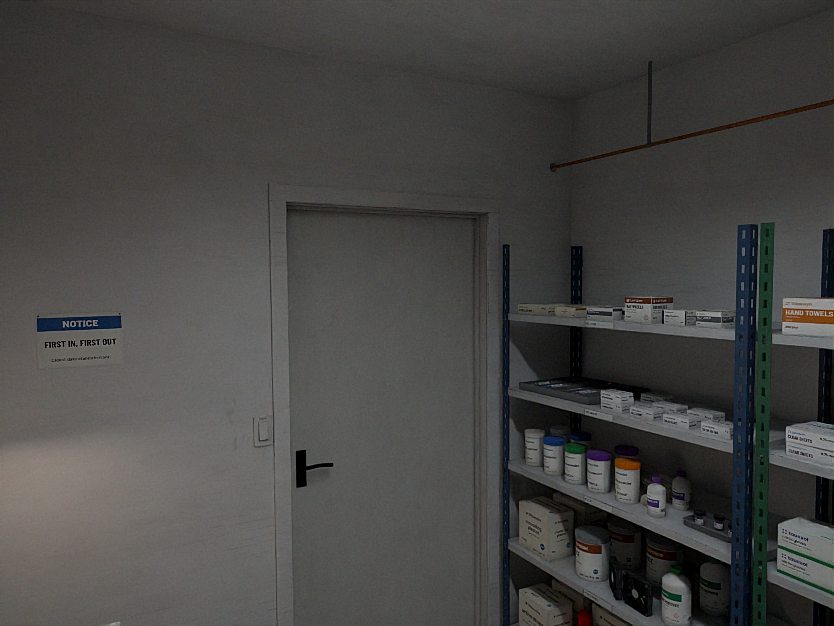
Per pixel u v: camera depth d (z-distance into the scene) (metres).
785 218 2.152
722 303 2.367
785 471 2.183
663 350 2.607
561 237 3.026
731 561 1.865
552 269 3.007
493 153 2.803
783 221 2.158
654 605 2.286
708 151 2.397
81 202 2.010
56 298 1.988
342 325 2.562
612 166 2.813
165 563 2.188
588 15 2.035
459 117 2.705
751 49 2.239
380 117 2.519
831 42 2.011
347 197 2.450
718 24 2.123
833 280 2.003
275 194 2.308
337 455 2.577
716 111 2.363
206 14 2.005
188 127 2.159
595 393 2.548
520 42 2.261
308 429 2.509
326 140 2.410
